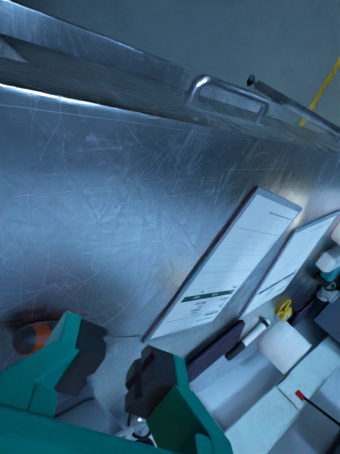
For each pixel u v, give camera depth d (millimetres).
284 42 1669
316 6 1655
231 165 290
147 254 292
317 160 410
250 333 822
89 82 193
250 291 592
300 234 554
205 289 427
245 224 379
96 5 1010
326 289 1069
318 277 920
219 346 638
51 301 247
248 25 1448
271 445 859
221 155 270
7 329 235
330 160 439
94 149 187
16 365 83
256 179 336
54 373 93
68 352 97
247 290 575
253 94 418
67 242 219
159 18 1165
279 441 939
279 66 1764
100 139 185
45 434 65
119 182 215
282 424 924
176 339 492
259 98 429
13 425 63
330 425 1065
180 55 1318
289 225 486
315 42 1835
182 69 1086
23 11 718
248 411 910
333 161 449
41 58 271
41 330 235
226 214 342
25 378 81
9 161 159
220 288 462
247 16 1413
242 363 1110
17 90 143
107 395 451
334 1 1721
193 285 393
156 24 1172
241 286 537
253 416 904
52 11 947
